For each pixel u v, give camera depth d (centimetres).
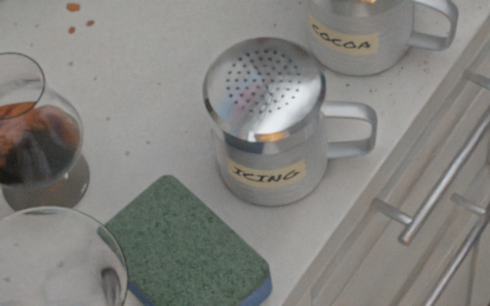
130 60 95.3
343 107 84.6
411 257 124.5
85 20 97.2
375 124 85.1
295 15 96.1
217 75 83.2
